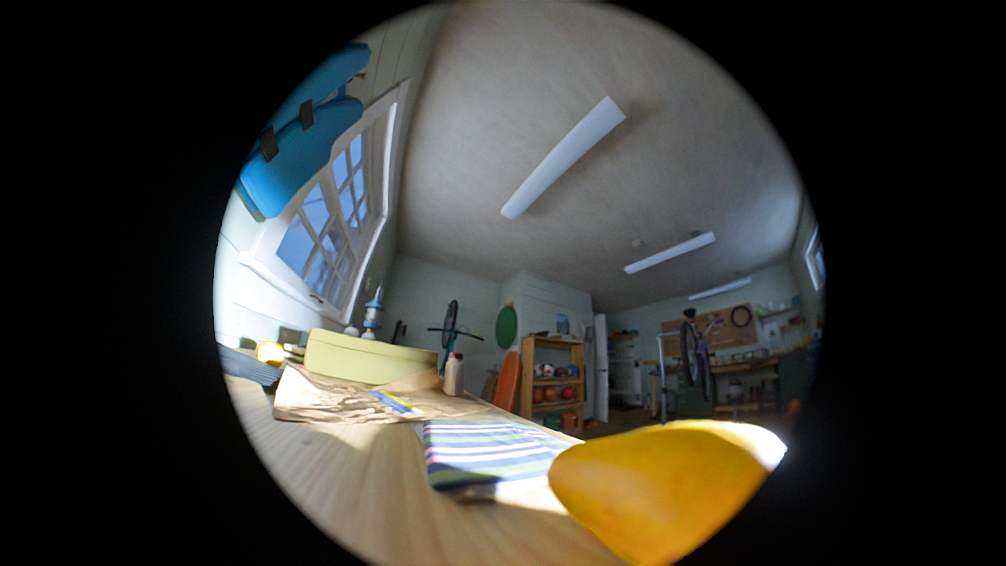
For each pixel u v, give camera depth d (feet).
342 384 0.954
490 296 11.142
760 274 7.019
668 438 0.171
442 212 6.211
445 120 3.293
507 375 8.636
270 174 0.514
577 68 2.207
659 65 1.716
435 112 3.085
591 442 0.263
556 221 6.444
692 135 2.799
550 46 1.876
